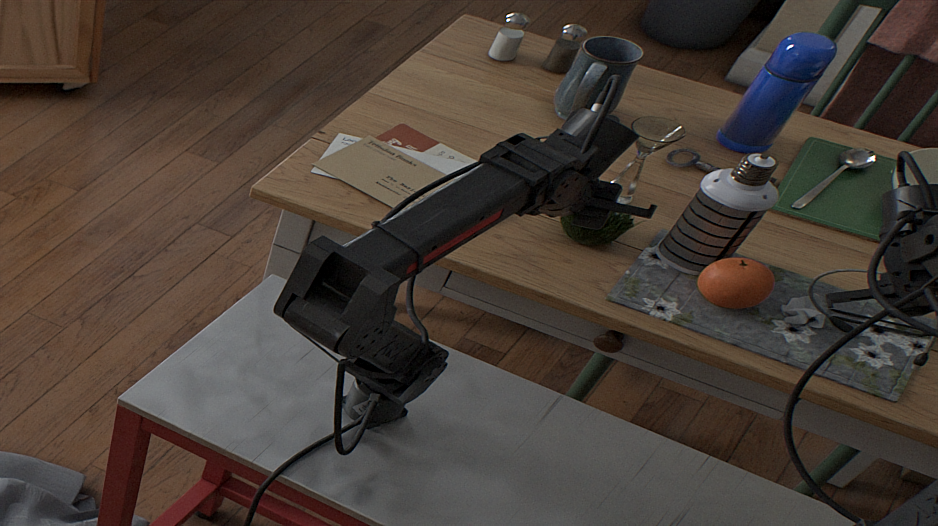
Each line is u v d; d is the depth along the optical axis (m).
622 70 1.740
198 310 2.535
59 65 2.946
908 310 1.343
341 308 1.177
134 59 3.162
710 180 1.518
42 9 2.811
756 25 3.347
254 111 3.019
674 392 2.410
